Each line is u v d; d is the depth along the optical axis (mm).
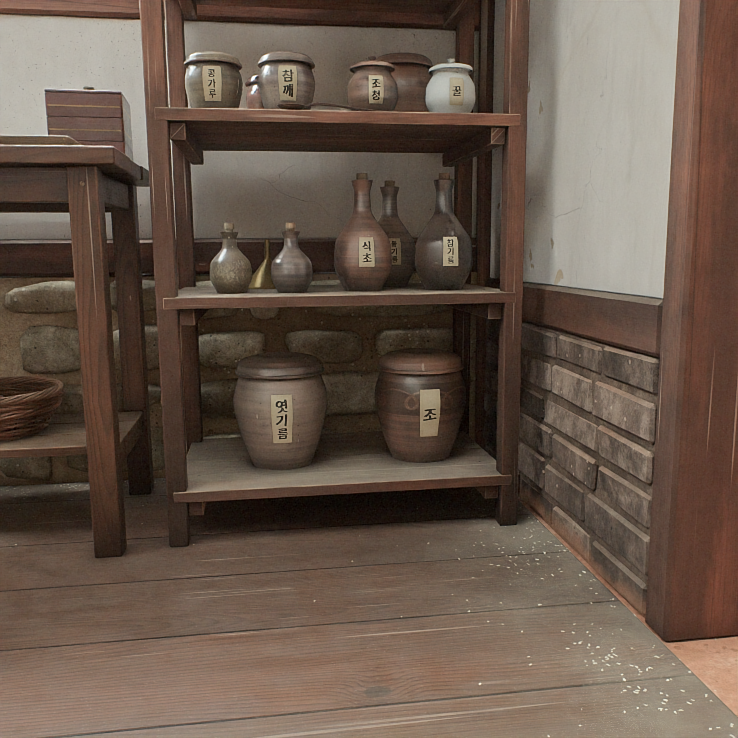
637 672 1065
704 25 997
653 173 1157
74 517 1703
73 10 1779
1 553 1503
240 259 1550
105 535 1469
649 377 1163
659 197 1142
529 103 1681
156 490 1890
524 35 1466
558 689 1026
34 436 1572
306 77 1487
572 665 1084
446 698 1008
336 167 1942
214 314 1933
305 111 1427
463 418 1994
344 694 1018
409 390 1646
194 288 1779
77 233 1372
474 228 2022
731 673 1061
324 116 1433
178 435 1491
